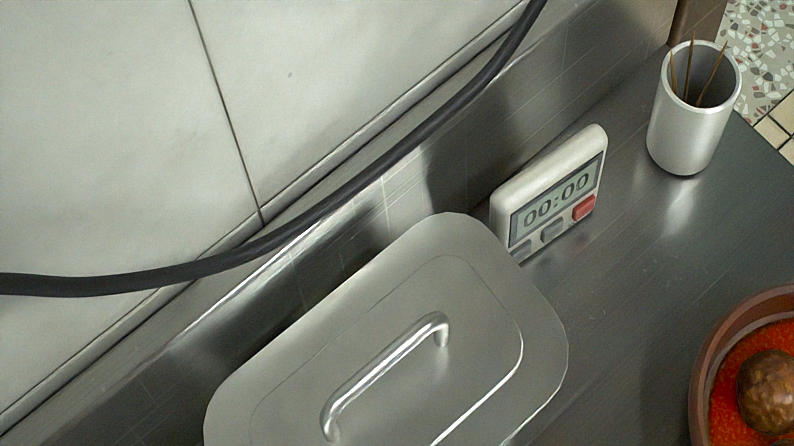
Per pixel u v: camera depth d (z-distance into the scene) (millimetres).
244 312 454
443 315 434
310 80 414
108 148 355
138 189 381
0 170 326
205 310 434
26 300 378
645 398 504
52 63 313
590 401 506
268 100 403
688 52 534
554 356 447
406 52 451
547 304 459
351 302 467
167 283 377
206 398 483
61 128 333
